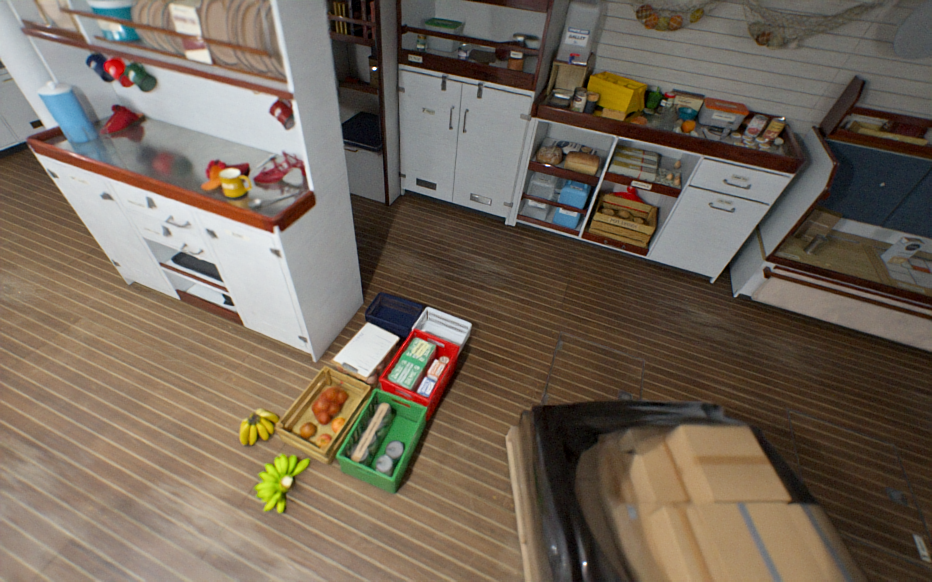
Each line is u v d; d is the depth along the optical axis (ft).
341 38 9.943
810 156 7.914
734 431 4.554
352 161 10.358
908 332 7.905
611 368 7.516
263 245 5.428
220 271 6.365
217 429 6.239
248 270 6.011
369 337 7.188
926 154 7.359
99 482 5.610
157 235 6.392
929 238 8.392
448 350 7.012
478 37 9.502
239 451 6.026
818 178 7.383
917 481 6.357
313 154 5.288
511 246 9.892
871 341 8.413
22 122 11.256
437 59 8.449
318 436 6.221
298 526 5.386
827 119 7.930
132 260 7.382
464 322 7.550
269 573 5.008
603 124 7.989
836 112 7.701
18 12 5.523
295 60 4.483
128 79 6.340
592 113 8.408
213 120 6.446
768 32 7.141
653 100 8.634
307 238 5.759
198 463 5.870
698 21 7.860
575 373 7.387
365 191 10.856
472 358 7.477
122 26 5.172
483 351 7.605
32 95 6.184
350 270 7.286
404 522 5.499
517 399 6.934
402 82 9.016
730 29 7.758
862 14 6.986
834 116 7.722
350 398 6.707
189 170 5.887
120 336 7.330
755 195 7.794
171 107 6.622
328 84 5.121
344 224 6.580
